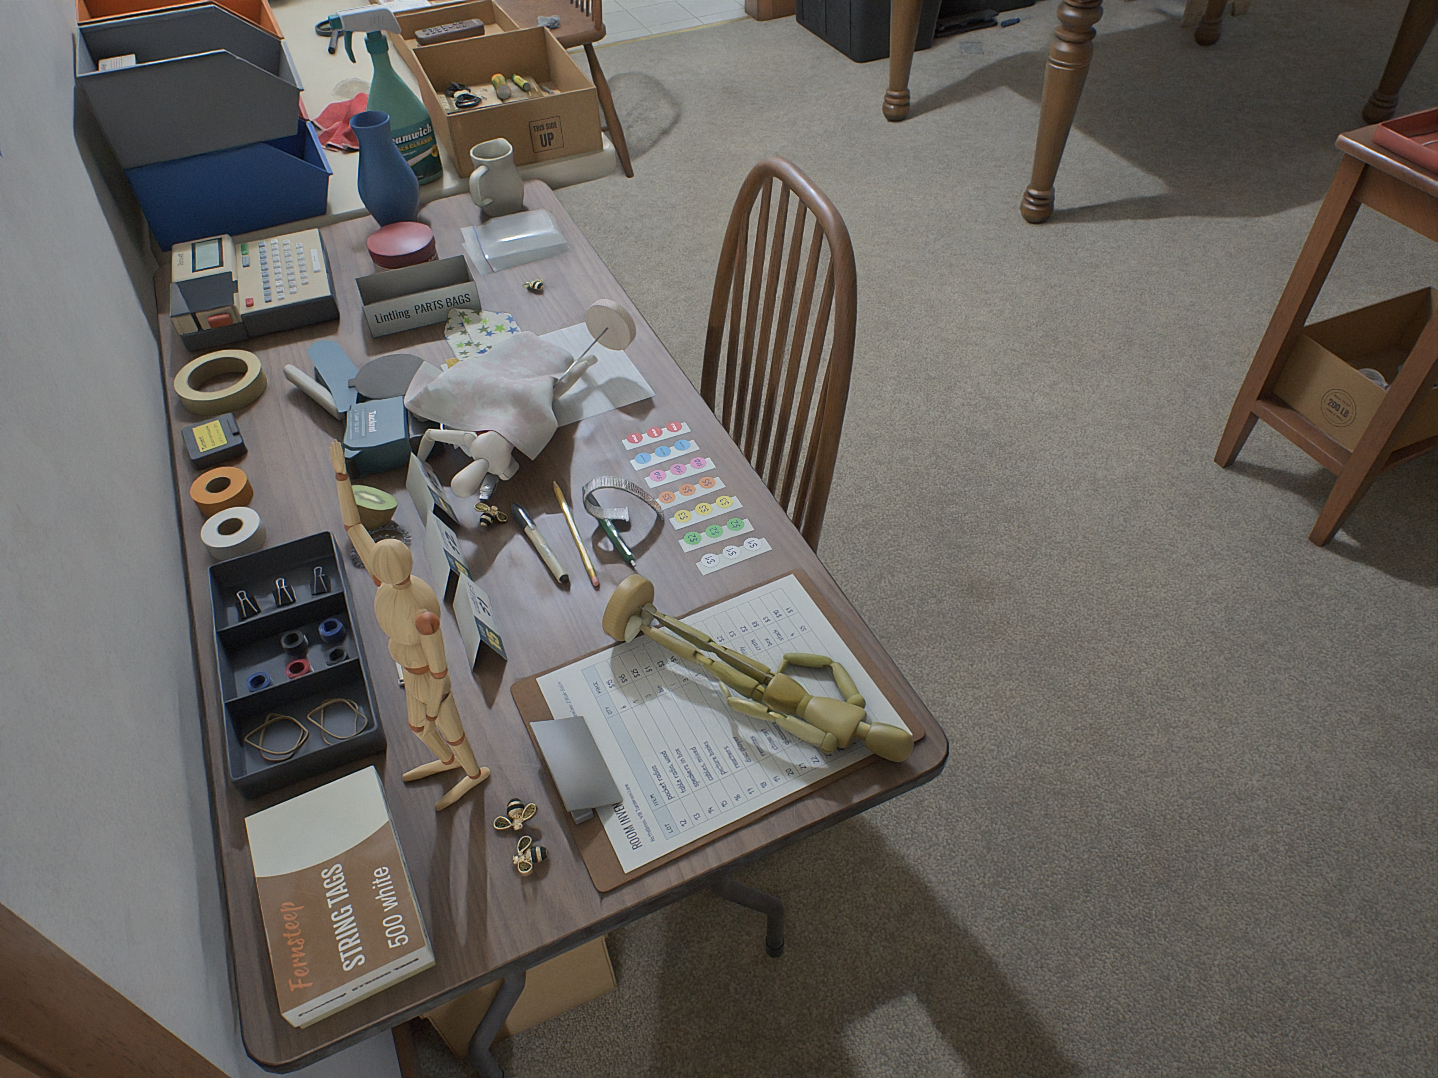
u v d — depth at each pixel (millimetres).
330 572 1040
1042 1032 1402
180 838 797
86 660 732
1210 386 2387
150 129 1394
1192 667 1824
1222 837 1597
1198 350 2485
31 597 674
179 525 1159
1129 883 1548
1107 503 2123
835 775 860
